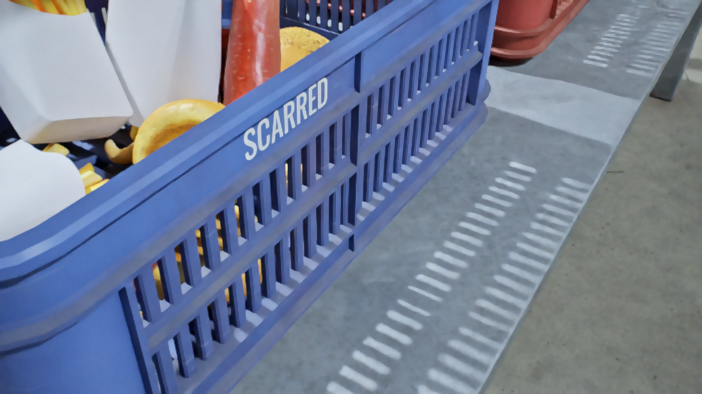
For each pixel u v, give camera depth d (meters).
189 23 0.417
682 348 0.646
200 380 0.300
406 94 0.392
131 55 0.439
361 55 0.319
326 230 0.366
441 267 0.413
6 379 0.226
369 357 0.358
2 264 0.190
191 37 0.420
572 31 0.690
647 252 0.752
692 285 0.713
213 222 0.273
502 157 0.508
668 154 0.907
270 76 0.434
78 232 0.203
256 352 0.338
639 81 0.609
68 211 0.207
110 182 0.219
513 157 0.509
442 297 0.393
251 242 0.303
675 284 0.714
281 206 0.315
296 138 0.298
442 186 0.478
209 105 0.400
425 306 0.388
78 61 0.415
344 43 0.304
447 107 0.462
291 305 0.360
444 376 0.350
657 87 1.016
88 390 0.244
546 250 0.428
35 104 0.381
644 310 0.683
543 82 0.603
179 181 0.243
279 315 0.352
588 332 0.659
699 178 0.866
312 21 0.593
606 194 0.834
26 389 0.229
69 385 0.236
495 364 0.359
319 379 0.346
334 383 0.344
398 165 0.421
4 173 0.365
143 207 0.232
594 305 0.687
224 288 0.289
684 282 0.716
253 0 0.429
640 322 0.671
